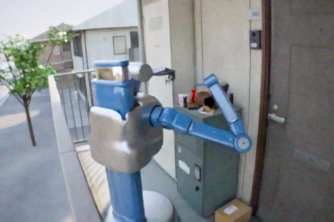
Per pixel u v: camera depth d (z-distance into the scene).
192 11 2.202
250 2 1.582
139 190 1.510
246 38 1.696
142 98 1.455
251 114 1.795
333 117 1.212
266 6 1.463
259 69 1.644
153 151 1.513
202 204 1.924
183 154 2.068
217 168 1.895
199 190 1.921
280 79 1.521
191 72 2.354
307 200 1.437
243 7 1.652
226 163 1.930
